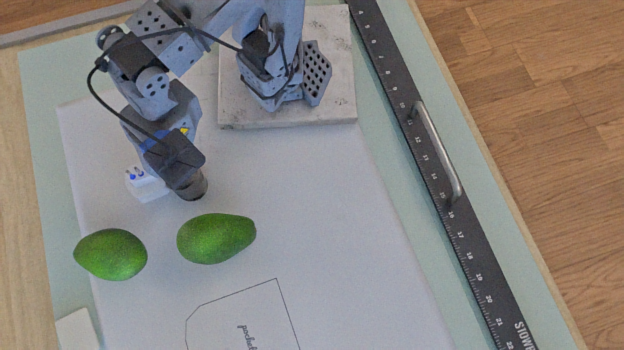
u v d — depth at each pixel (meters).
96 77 0.648
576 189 1.530
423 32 0.668
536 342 0.526
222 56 0.631
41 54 0.662
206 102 0.633
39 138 0.618
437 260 0.558
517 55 1.703
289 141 0.612
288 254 0.562
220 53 0.633
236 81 0.618
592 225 1.489
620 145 1.580
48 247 0.569
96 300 0.547
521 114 1.623
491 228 0.570
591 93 1.647
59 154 0.610
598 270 1.442
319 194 0.587
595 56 1.697
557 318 0.534
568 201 1.517
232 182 0.594
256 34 0.487
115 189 0.593
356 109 0.602
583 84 1.660
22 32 0.667
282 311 0.540
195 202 0.586
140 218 0.580
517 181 1.542
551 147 1.581
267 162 0.602
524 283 0.548
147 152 0.386
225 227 0.521
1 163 0.609
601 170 1.551
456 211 0.569
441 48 1.717
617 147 1.578
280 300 0.545
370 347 0.526
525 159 1.567
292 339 0.530
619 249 1.463
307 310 0.540
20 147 0.616
